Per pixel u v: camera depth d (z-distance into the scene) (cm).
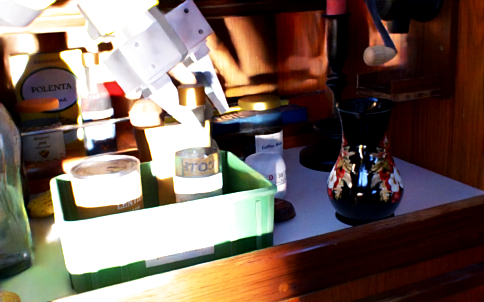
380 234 62.3
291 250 58.2
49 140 94.6
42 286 61.4
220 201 60.2
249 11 95.8
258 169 79.8
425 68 86.1
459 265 71.3
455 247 67.4
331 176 72.6
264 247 64.2
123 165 64.6
